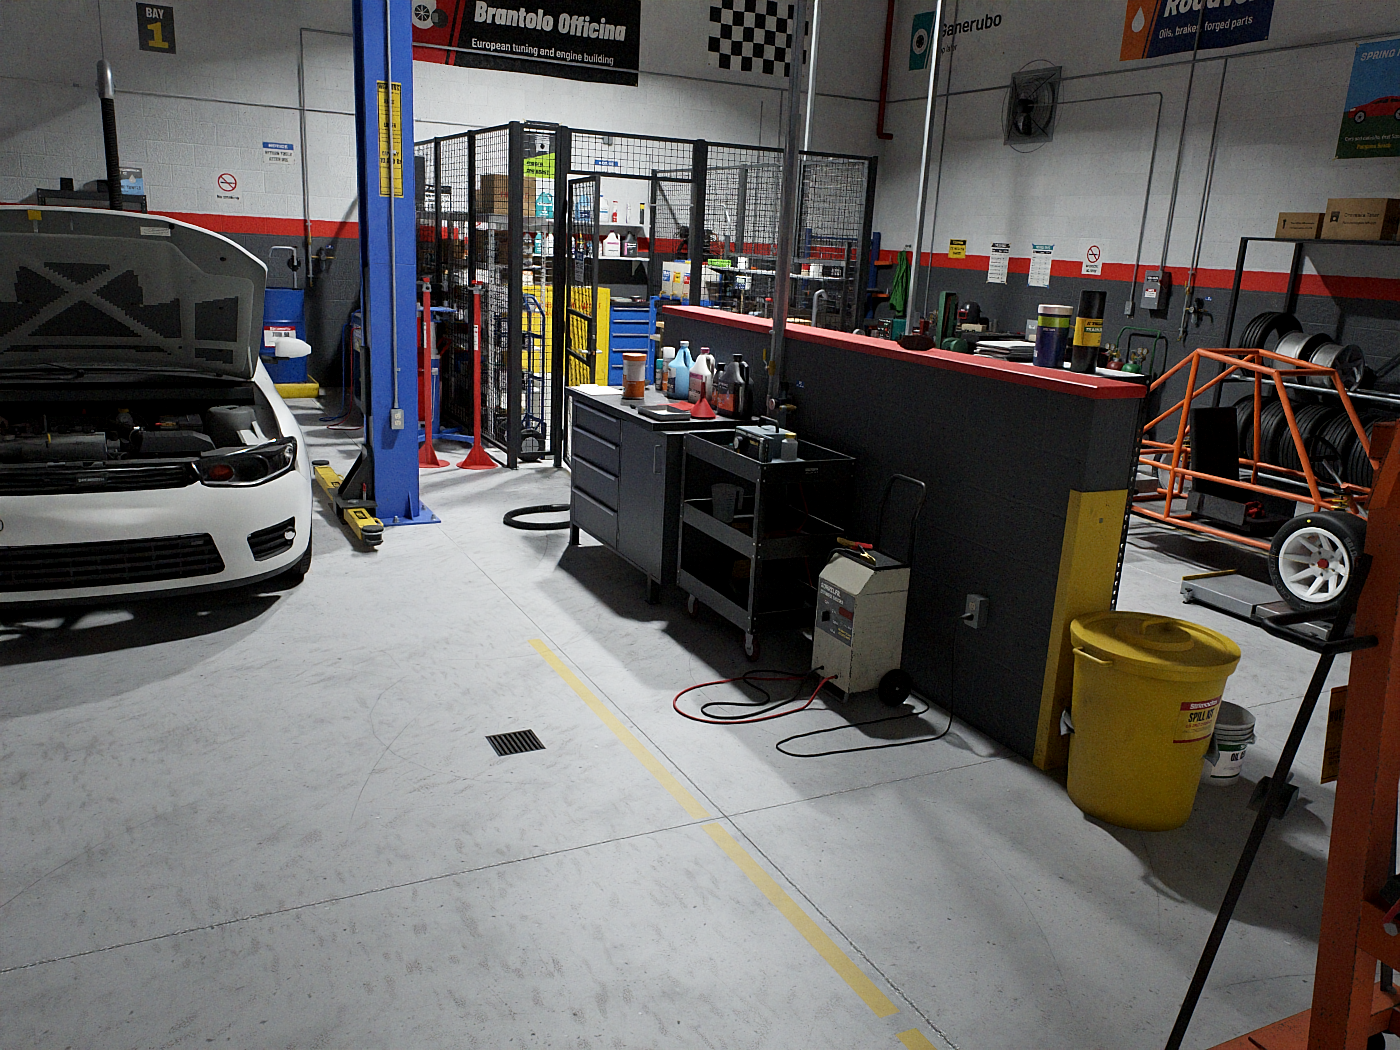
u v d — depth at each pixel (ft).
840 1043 8.315
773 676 15.182
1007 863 10.871
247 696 13.691
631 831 11.075
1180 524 21.450
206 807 11.115
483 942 9.254
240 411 17.302
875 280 47.082
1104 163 35.974
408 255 20.862
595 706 13.922
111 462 14.785
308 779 11.763
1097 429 11.913
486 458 27.276
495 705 13.801
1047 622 12.647
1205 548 23.196
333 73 36.187
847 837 11.181
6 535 14.026
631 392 19.171
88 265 15.575
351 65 36.366
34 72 32.679
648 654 15.731
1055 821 11.724
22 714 12.915
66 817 10.814
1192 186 33.113
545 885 10.095
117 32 33.333
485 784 11.849
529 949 9.195
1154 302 34.142
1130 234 35.242
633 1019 8.448
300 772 11.901
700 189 27.570
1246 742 12.664
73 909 9.423
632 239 41.532
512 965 8.987
